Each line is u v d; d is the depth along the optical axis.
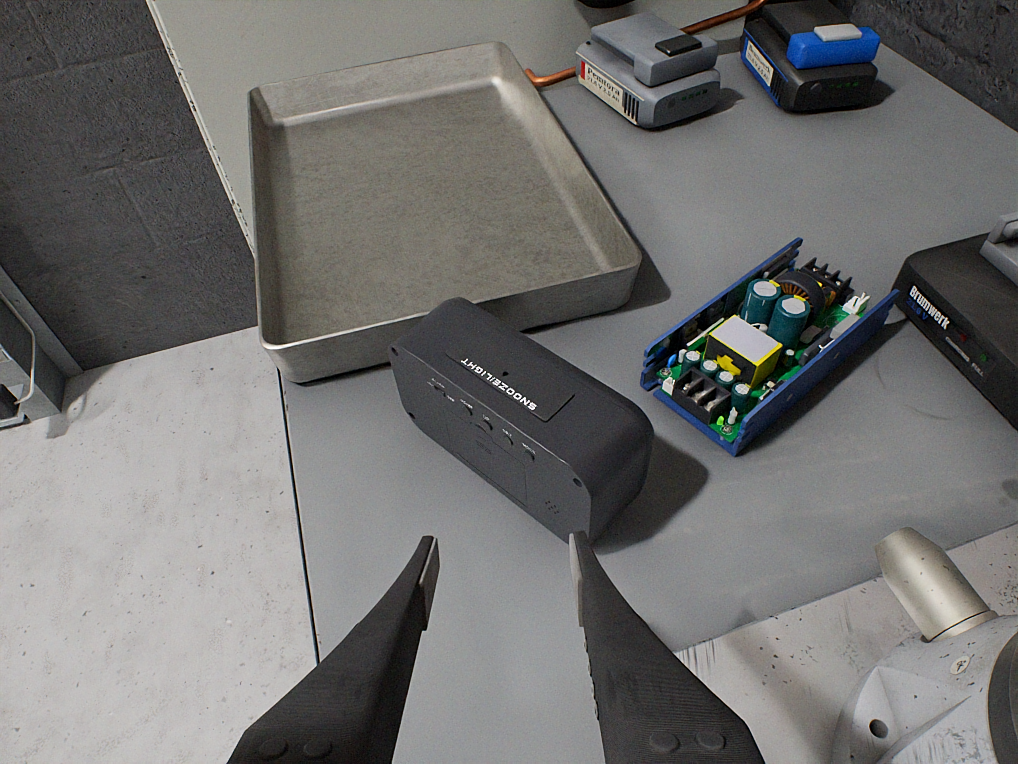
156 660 1.237
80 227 1.444
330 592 0.333
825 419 0.377
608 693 0.123
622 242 0.432
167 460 1.522
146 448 1.547
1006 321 0.368
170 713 1.176
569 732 0.286
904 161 0.524
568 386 0.310
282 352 0.387
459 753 0.284
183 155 1.399
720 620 0.311
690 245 0.477
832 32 0.536
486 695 0.298
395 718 0.134
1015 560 0.303
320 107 0.611
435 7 0.660
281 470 1.485
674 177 0.529
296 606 1.287
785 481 0.354
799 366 0.389
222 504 1.440
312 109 0.610
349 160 0.567
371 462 0.379
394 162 0.561
